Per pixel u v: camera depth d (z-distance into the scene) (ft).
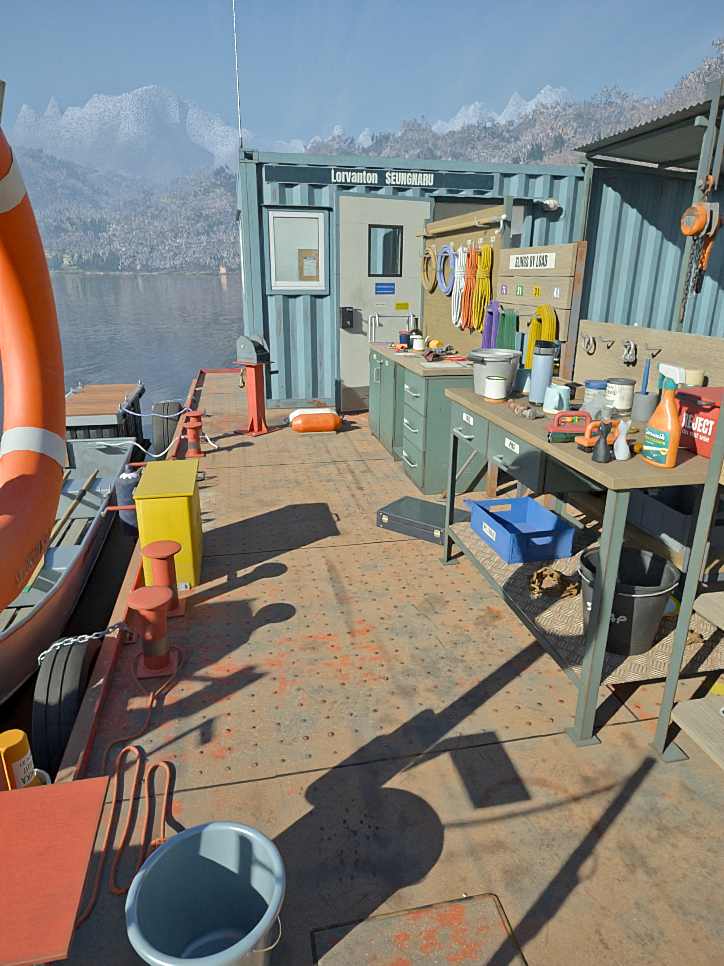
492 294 12.323
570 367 9.604
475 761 5.863
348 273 19.011
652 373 7.696
